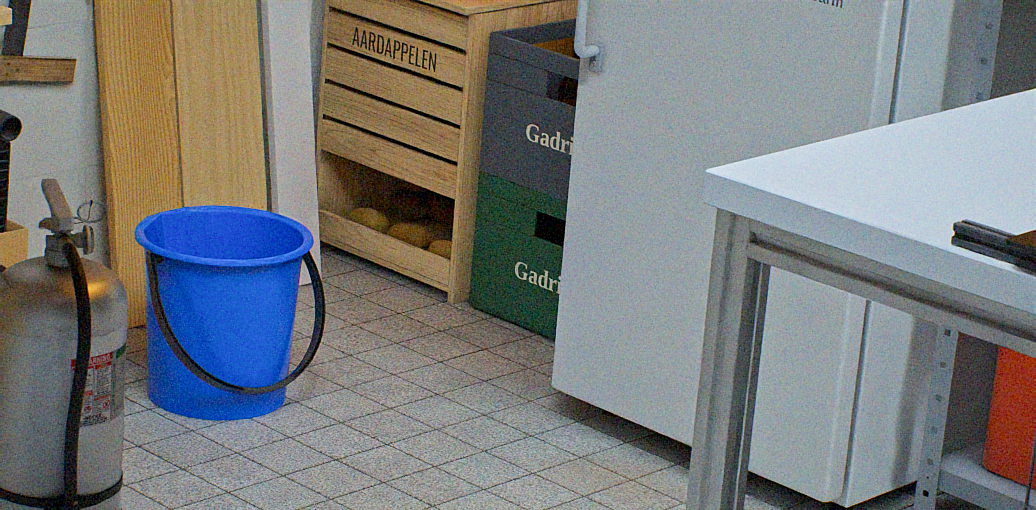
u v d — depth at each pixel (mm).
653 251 4141
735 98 3978
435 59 4749
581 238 4242
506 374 4533
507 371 4544
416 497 4030
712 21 3983
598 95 4165
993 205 2528
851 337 3923
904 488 4205
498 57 4664
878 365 3992
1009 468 3998
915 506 4064
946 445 4187
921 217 2475
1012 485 3987
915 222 2459
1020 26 4016
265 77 4762
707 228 4058
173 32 4604
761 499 4122
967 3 3902
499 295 4761
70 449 3570
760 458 4063
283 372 4295
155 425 4208
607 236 4203
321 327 4346
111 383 3636
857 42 3807
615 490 4110
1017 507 3941
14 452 3629
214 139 4692
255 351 4224
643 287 4168
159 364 4251
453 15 4701
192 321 4190
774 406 4027
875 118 3818
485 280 4779
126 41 4511
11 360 3594
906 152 2674
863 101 3817
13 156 4470
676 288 4122
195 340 4200
